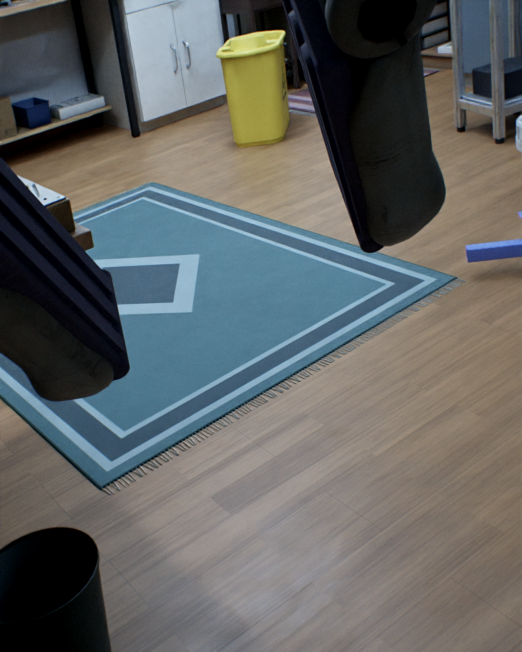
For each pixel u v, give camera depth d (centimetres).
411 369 241.6
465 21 475.8
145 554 192.7
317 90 9.8
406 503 193.2
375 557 180.1
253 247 336.9
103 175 460.4
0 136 499.7
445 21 558.7
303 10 9.7
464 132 421.9
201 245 347.8
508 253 279.6
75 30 545.5
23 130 510.6
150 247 355.2
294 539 189.0
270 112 453.2
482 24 467.1
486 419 215.5
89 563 157.3
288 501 200.5
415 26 9.1
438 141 416.3
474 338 250.6
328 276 302.4
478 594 166.9
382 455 209.8
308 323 274.4
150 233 369.6
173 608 176.9
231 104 455.7
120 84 531.1
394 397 230.8
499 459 201.1
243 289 304.7
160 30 514.4
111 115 554.3
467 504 189.6
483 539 179.5
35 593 161.2
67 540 158.7
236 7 536.3
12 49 524.8
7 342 11.3
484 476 196.8
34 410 255.1
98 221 394.6
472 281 282.2
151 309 302.8
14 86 530.2
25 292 10.7
